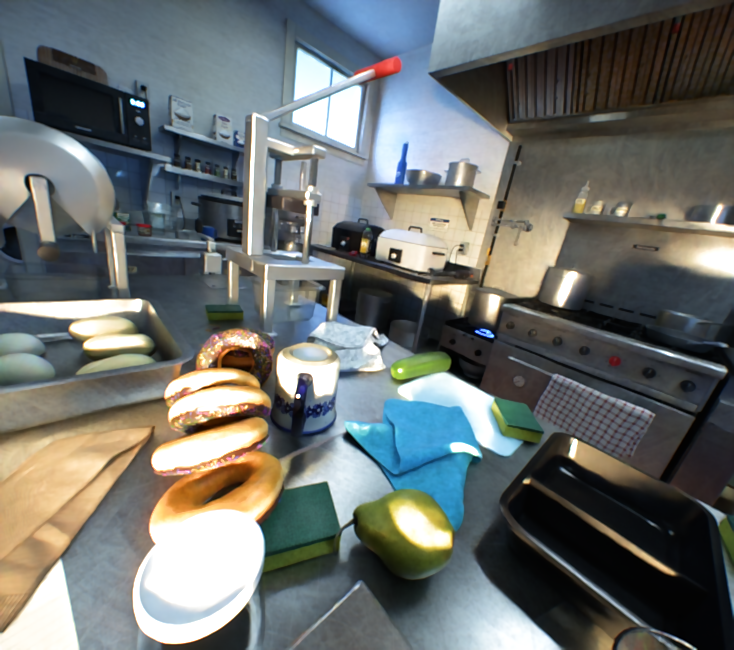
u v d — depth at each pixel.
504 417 0.473
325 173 3.178
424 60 2.836
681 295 1.737
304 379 0.359
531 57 1.875
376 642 0.163
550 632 0.234
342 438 0.404
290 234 2.909
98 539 0.241
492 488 0.365
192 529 0.180
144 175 2.061
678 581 0.257
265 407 0.341
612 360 1.406
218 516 0.190
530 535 0.260
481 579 0.262
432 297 3.057
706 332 1.538
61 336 0.521
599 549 0.296
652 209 1.831
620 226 1.873
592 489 0.391
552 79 1.891
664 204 1.792
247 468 0.282
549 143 2.179
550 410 1.587
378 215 3.471
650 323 1.846
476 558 0.279
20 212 0.590
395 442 0.390
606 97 1.787
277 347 0.638
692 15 1.386
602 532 0.294
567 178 2.124
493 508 0.337
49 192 0.607
